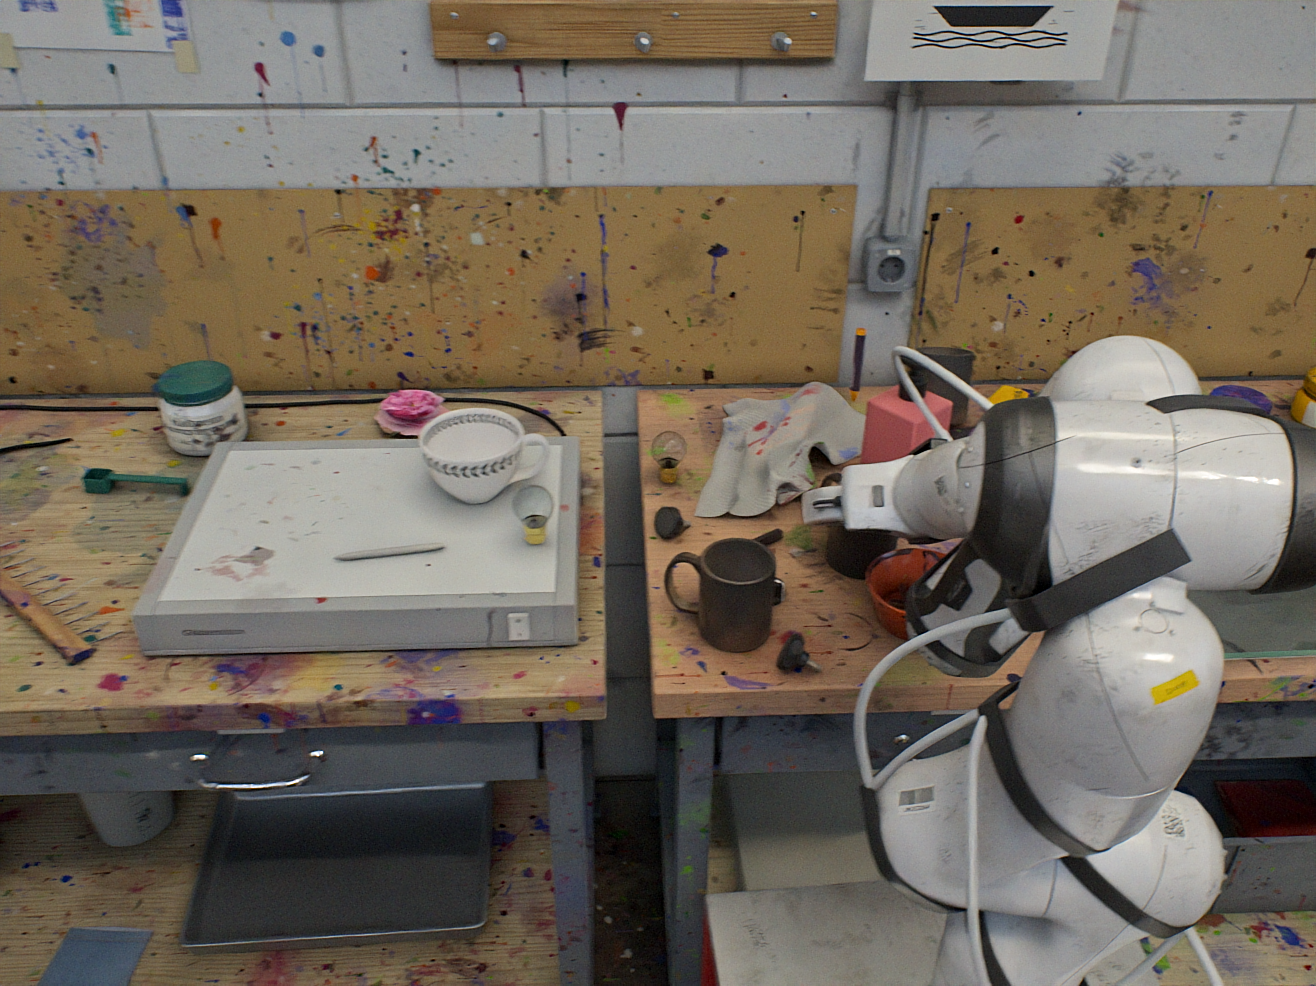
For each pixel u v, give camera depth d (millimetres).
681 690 1242
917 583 1077
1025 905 867
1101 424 679
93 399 1728
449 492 1385
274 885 1798
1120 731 676
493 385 1759
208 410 1570
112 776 1329
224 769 1331
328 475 1457
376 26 1475
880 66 1464
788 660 1246
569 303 1691
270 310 1675
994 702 781
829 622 1333
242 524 1371
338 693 1232
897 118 1554
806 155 1592
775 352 1750
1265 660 1287
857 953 1203
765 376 1772
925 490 1071
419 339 1711
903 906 1250
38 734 1231
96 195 1572
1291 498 655
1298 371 1810
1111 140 1600
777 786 1895
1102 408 690
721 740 1351
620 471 1860
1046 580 692
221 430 1590
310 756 1320
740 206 1622
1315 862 1714
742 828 1825
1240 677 1267
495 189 1593
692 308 1704
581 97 1536
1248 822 1893
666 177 1600
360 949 1714
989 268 1691
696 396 1751
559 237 1635
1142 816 751
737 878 1812
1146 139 1601
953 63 1466
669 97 1541
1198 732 686
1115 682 665
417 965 1693
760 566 1301
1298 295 1738
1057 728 708
